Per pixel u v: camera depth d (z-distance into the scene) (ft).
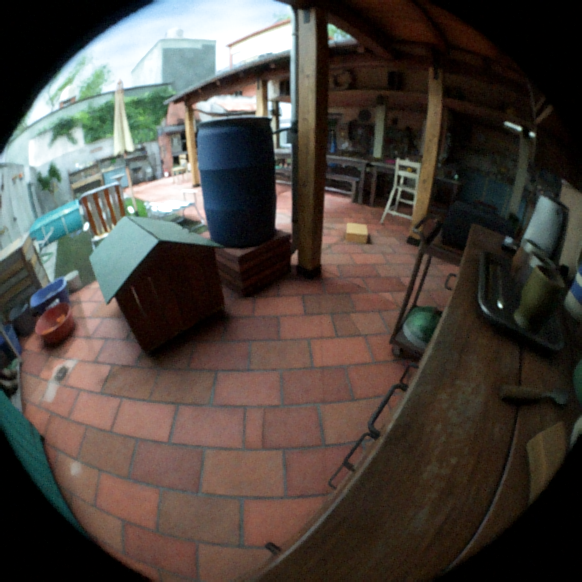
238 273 5.691
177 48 23.624
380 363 4.375
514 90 3.233
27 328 4.360
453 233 2.990
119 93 6.502
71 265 7.866
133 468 2.565
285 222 10.423
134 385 3.821
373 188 12.241
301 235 6.201
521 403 0.632
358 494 0.501
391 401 3.692
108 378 3.857
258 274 6.133
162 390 3.811
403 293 6.200
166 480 2.532
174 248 4.011
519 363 0.795
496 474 0.442
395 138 18.766
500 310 1.098
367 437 3.205
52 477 1.610
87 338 4.676
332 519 0.447
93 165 19.489
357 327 5.195
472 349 0.899
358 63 6.325
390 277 6.846
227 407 3.663
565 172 1.056
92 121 16.517
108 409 3.312
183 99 13.496
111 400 3.474
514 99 6.835
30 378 3.328
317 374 4.225
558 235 1.150
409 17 2.814
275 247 6.272
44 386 3.307
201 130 4.305
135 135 21.567
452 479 0.483
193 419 3.423
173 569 1.309
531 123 6.906
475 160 14.848
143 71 27.335
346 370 4.292
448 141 13.450
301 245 6.367
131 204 14.969
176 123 23.312
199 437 3.179
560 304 1.130
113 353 4.389
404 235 9.586
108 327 5.029
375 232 9.672
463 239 2.917
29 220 10.665
